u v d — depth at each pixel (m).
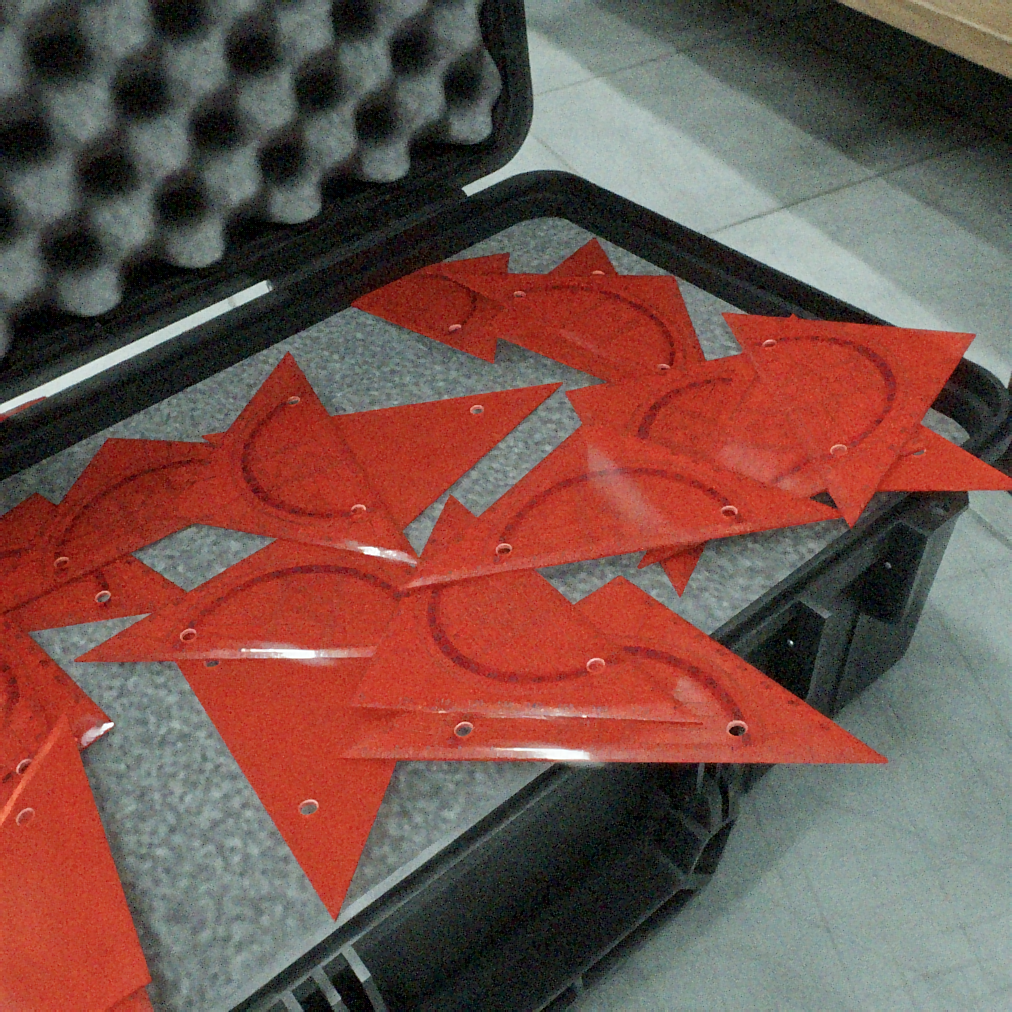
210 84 0.449
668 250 0.511
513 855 0.329
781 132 0.881
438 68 0.527
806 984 0.395
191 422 0.474
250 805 0.329
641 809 0.378
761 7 1.079
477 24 0.521
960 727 0.465
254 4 0.443
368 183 0.541
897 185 0.799
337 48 0.487
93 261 0.474
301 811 0.326
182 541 0.419
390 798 0.325
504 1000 0.351
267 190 0.503
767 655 0.372
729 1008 0.392
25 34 0.406
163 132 0.457
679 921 0.418
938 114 0.872
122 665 0.376
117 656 0.369
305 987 0.273
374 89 0.499
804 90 0.932
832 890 0.419
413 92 0.522
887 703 0.478
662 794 0.383
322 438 0.445
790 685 0.372
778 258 0.746
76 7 0.411
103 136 0.433
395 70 0.520
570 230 0.556
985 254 0.721
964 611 0.509
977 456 0.378
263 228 0.519
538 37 1.089
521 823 0.301
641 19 1.093
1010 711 0.468
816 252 0.746
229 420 0.471
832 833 0.436
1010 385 0.531
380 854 0.312
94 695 0.368
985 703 0.472
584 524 0.378
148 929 0.304
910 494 0.363
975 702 0.473
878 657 0.459
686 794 0.358
